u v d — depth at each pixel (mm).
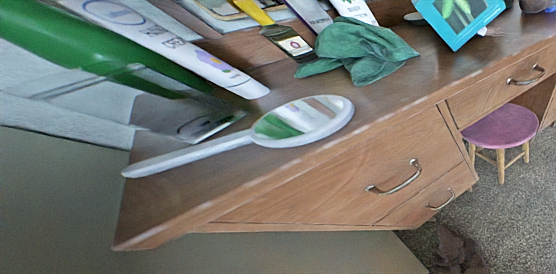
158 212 143
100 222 221
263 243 337
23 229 181
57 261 178
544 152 989
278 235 375
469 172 557
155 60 230
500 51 291
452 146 373
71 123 275
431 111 261
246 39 305
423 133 282
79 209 219
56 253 182
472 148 751
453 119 316
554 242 700
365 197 295
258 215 193
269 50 330
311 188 214
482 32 344
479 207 816
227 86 231
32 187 210
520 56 296
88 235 206
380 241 630
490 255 689
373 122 198
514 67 327
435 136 309
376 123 200
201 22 260
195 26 259
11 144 231
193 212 143
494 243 715
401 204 403
